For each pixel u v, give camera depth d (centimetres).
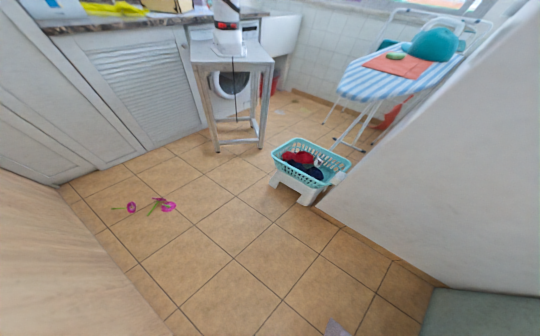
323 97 207.0
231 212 113.1
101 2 105.4
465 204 53.3
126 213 107.9
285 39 165.2
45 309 45.3
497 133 38.1
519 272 58.7
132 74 98.7
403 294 90.1
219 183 127.2
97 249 88.4
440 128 43.6
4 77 70.4
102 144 113.9
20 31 65.7
